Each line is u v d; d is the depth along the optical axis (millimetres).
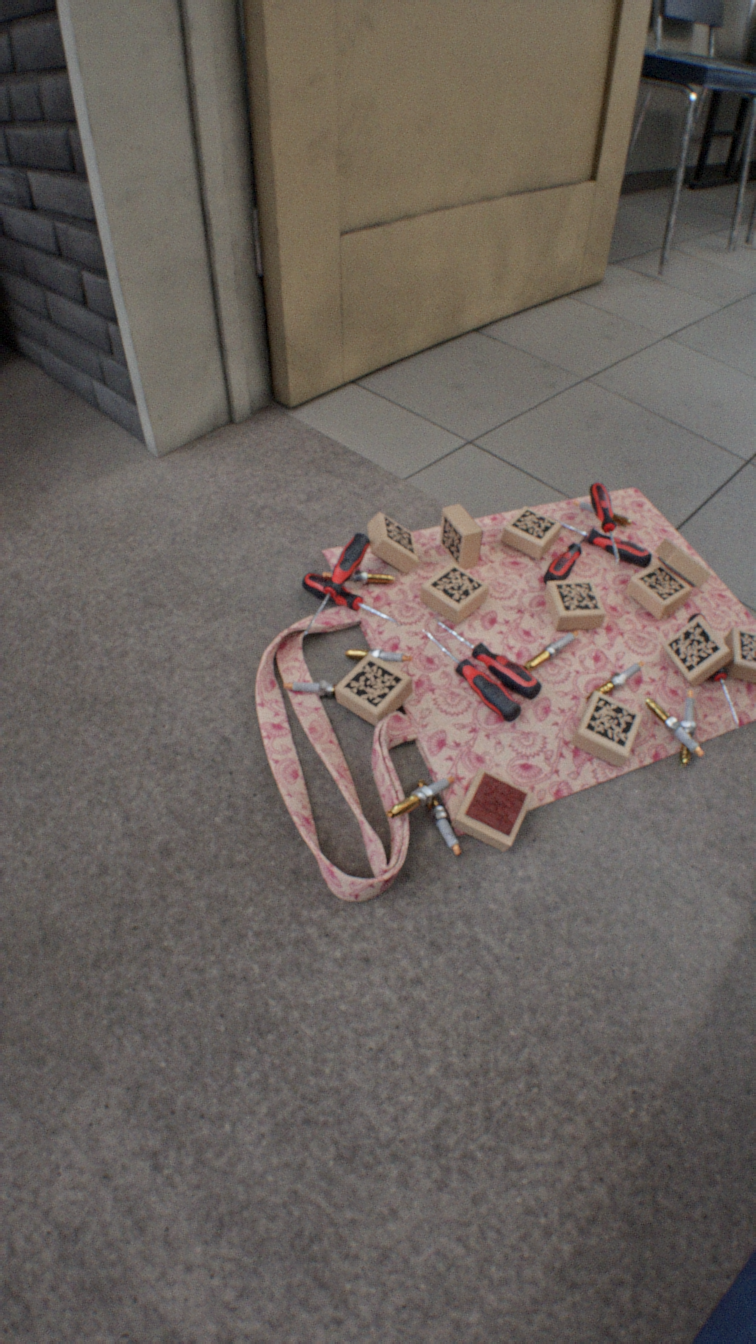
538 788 598
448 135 867
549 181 1074
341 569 706
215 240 762
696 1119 425
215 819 585
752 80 1181
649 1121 427
